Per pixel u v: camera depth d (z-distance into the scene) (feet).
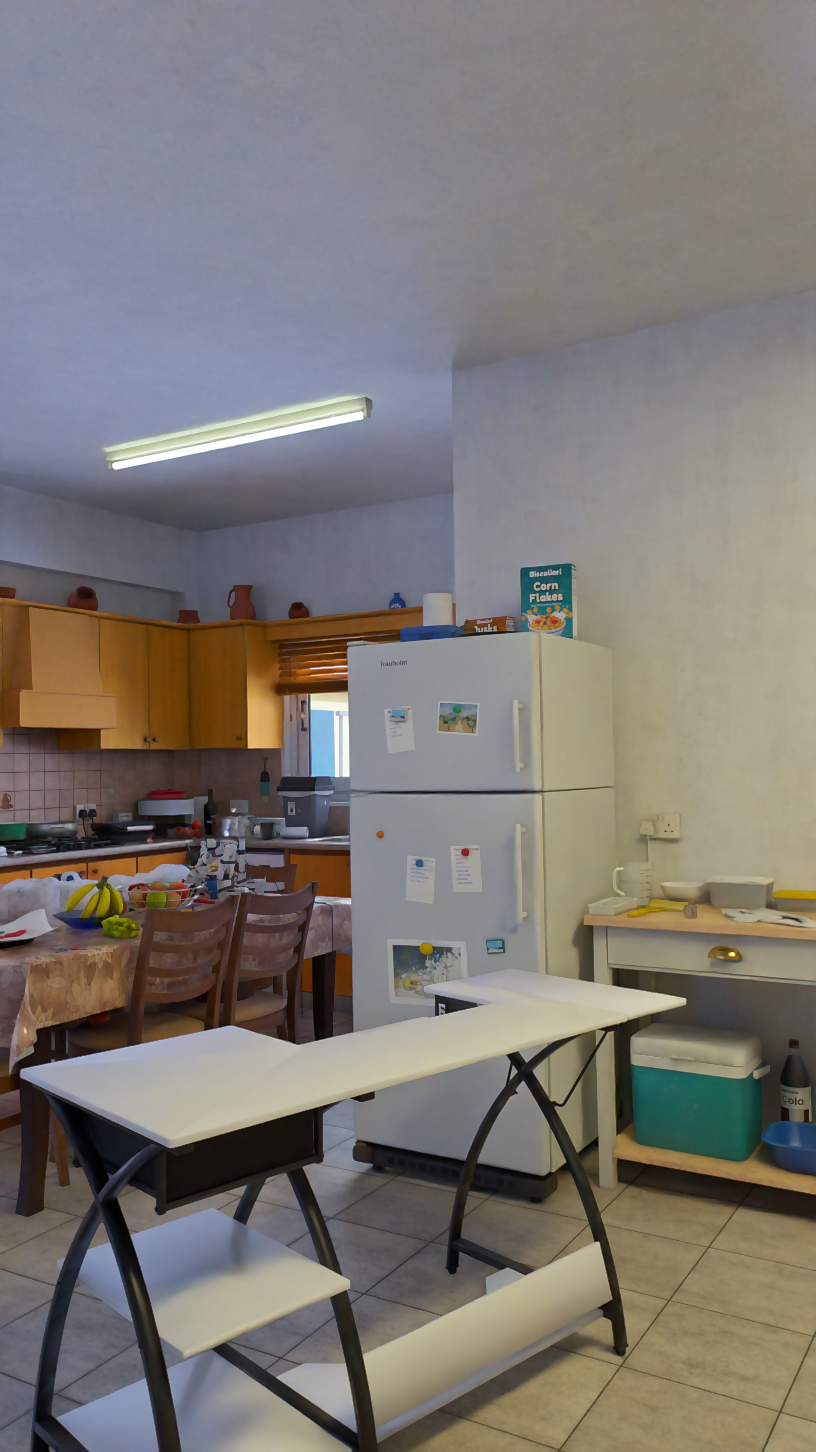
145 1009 20.450
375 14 7.598
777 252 11.247
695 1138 11.433
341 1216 10.995
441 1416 7.662
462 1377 7.339
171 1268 7.070
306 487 20.331
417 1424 7.577
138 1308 6.281
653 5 7.569
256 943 13.898
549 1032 7.984
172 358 13.825
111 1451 6.868
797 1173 10.902
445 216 10.360
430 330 13.056
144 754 23.065
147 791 23.109
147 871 20.357
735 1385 7.993
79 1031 12.608
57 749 21.113
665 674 12.932
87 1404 7.369
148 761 23.158
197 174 9.573
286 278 11.610
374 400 15.525
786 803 12.217
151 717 21.701
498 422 14.093
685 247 11.086
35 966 11.065
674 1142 11.545
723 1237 10.400
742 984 12.434
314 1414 7.174
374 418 16.333
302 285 11.784
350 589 22.039
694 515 12.786
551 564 13.689
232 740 22.047
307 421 15.977
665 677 12.931
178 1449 6.062
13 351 13.543
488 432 14.163
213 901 15.337
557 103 8.641
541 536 13.764
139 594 23.113
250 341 13.307
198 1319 6.422
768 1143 10.969
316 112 8.700
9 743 20.176
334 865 19.750
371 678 12.201
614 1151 11.560
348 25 7.704
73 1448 6.891
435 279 11.690
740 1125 11.224
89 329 12.889
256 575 23.261
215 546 23.845
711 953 11.003
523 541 13.889
